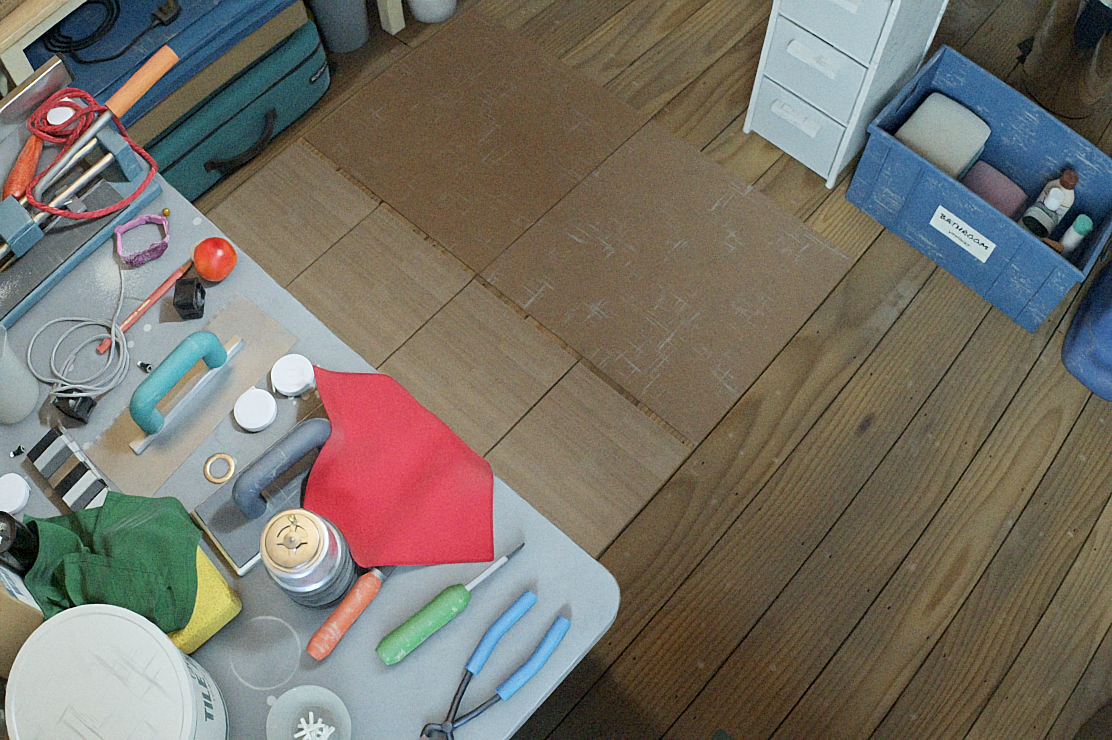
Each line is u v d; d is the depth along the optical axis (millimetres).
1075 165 2058
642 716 1707
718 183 2240
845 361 2038
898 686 1728
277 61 2125
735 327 2067
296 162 2257
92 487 1058
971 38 2505
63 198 1174
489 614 1023
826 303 2102
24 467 1085
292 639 1005
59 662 834
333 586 980
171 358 1063
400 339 2044
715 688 1730
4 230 1132
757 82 2152
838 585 1819
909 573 1829
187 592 973
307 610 1020
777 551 1850
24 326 1174
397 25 2439
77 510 1040
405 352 2031
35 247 1199
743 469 1926
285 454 1014
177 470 1090
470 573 1043
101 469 1086
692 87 2380
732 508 1889
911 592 1811
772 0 2538
